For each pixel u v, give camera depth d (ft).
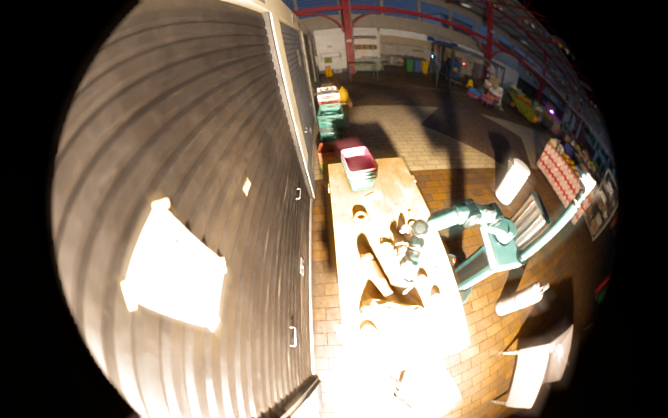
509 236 1.898
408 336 2.346
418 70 26.882
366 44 22.797
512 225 1.992
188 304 0.927
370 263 3.059
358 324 2.612
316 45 22.758
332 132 8.719
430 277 2.944
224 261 1.564
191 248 1.128
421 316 2.363
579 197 0.555
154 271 0.694
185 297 0.921
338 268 3.302
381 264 3.256
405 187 4.402
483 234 2.430
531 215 1.656
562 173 4.957
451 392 1.533
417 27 26.362
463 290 3.927
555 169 5.723
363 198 4.307
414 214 3.869
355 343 2.404
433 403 1.484
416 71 27.139
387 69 28.261
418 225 1.920
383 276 2.929
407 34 20.255
